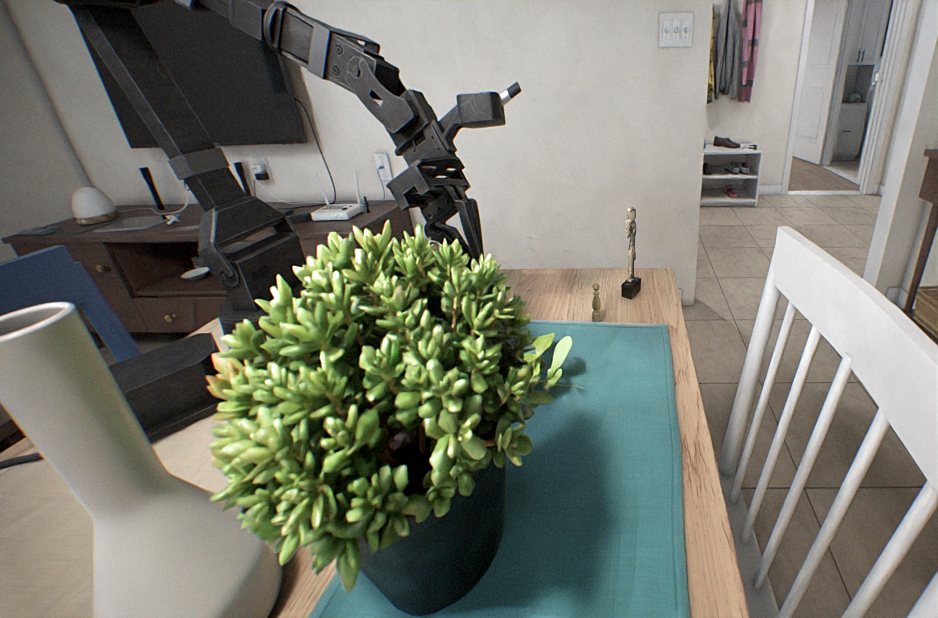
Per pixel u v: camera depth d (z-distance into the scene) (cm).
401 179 35.2
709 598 28.4
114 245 165.1
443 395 18.5
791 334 193.6
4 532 32.1
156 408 40.9
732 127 383.5
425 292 24.9
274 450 16.3
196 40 161.5
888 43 384.6
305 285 22.0
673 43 170.4
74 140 188.5
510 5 166.1
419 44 172.0
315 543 17.2
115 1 38.9
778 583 99.8
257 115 172.8
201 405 43.7
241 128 174.9
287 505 16.4
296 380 19.2
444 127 41.6
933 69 173.2
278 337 18.6
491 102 40.0
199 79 167.3
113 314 59.2
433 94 179.7
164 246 184.2
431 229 41.1
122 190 198.0
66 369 18.6
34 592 28.2
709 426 144.5
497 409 23.3
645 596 28.3
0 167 165.5
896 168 195.7
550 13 167.1
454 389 19.1
